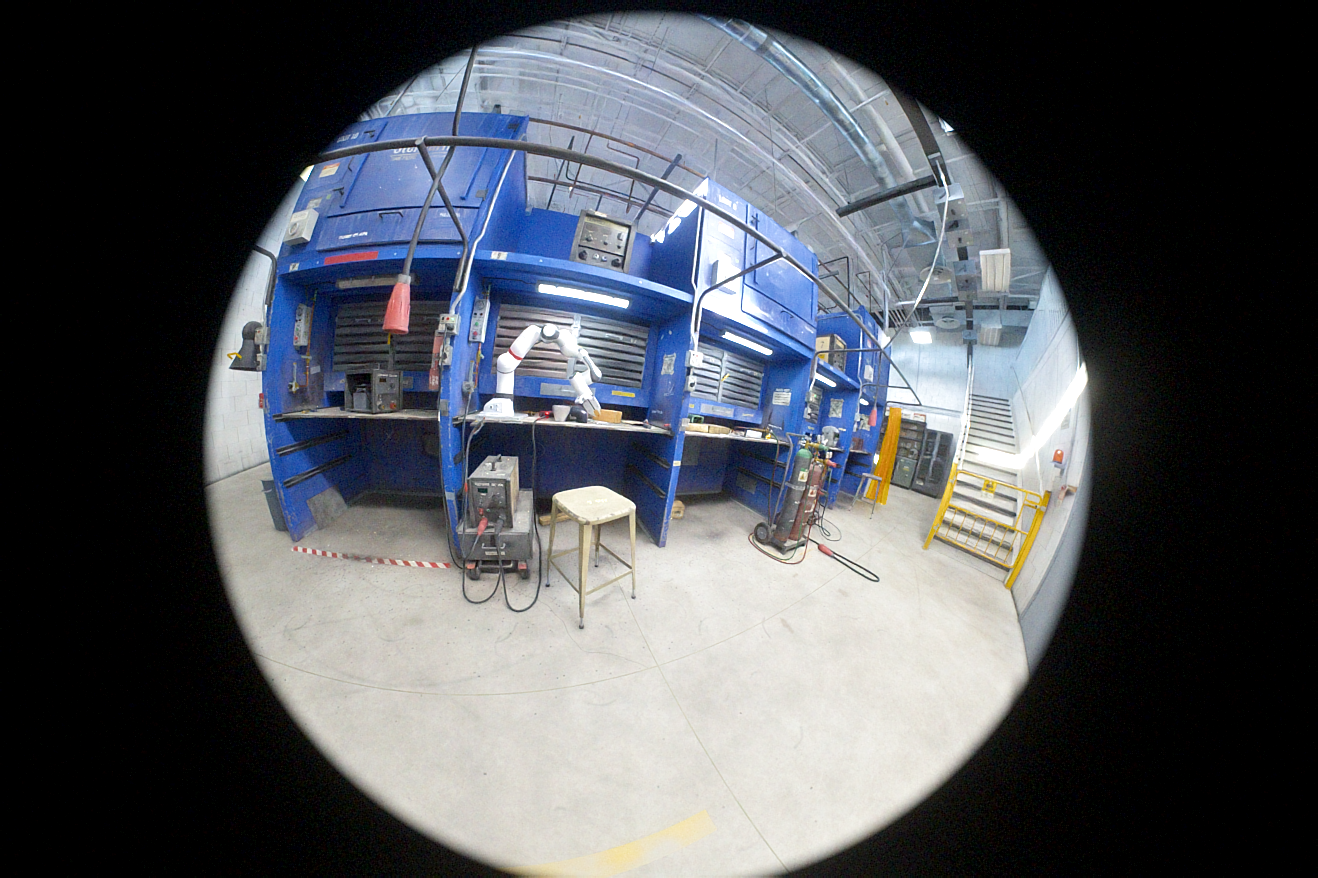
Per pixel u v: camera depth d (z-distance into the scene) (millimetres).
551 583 1251
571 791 307
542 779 323
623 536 1912
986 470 1806
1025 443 1258
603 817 243
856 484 3690
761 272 1552
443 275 994
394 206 553
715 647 945
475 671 619
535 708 557
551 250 1802
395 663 486
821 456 3201
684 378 1555
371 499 1474
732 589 1385
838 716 504
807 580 1461
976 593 900
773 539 1915
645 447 2131
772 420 2520
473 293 1070
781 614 1152
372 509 1353
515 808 213
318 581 567
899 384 5435
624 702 651
